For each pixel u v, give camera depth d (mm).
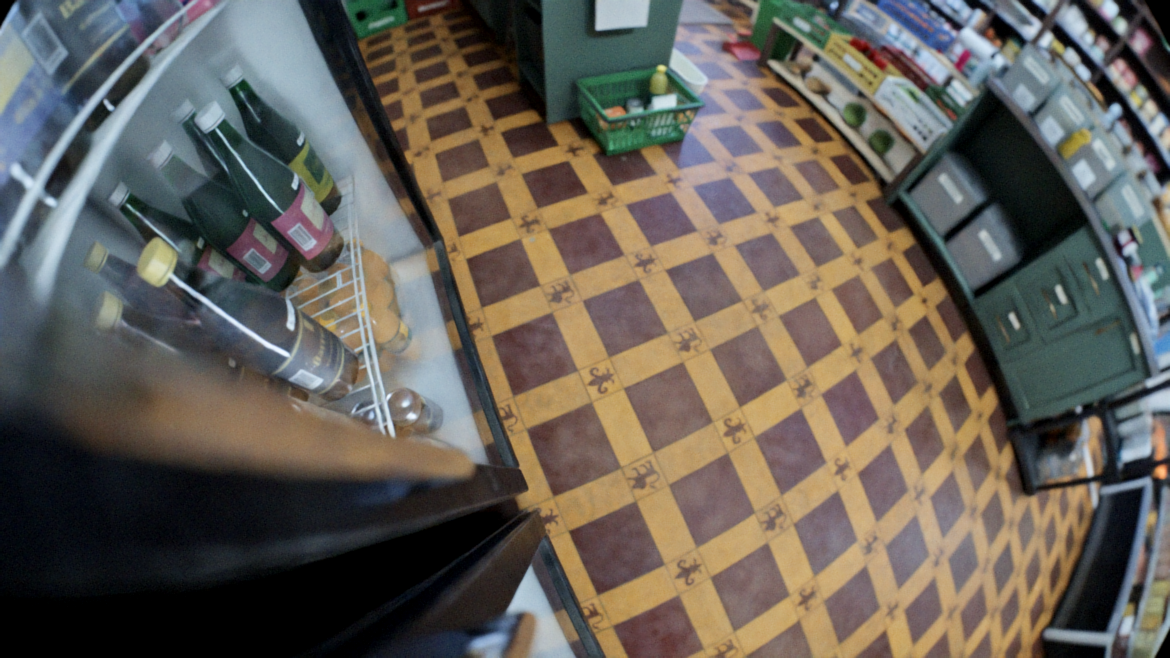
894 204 1383
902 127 1142
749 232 1259
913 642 694
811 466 957
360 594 233
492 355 1068
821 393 1041
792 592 819
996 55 629
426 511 196
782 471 955
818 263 1224
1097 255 423
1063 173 470
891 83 1076
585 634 546
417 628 121
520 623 135
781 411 1021
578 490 937
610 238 1225
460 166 1349
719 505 923
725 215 1283
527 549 418
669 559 870
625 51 1221
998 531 804
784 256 1227
